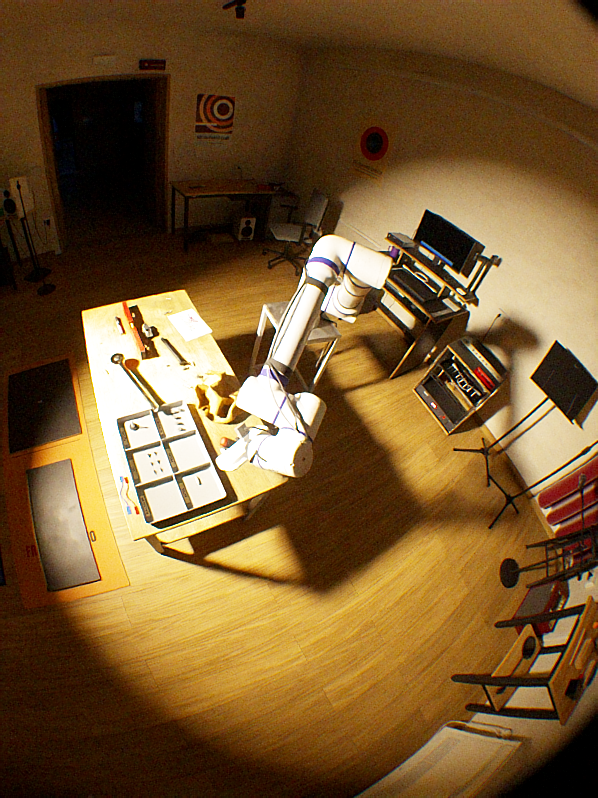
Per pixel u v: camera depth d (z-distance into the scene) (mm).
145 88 2882
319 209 2853
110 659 991
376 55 1661
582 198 764
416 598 1216
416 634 1058
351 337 2716
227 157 3327
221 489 963
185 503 927
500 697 446
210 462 1014
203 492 958
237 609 1241
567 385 1060
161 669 990
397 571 1349
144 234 3831
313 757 606
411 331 2699
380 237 2717
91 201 4824
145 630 1127
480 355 1783
